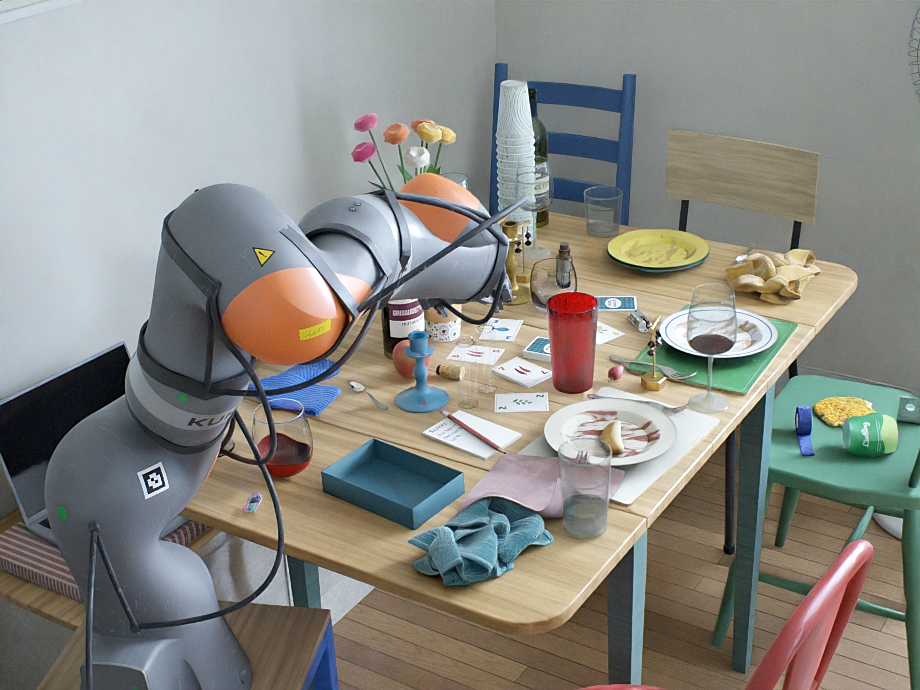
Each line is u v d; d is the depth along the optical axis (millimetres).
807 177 3081
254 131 2934
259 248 1418
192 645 1805
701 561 3077
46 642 2341
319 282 1441
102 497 1655
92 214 2586
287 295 1411
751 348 2319
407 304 2330
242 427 1696
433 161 3564
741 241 3543
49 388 2464
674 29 3408
